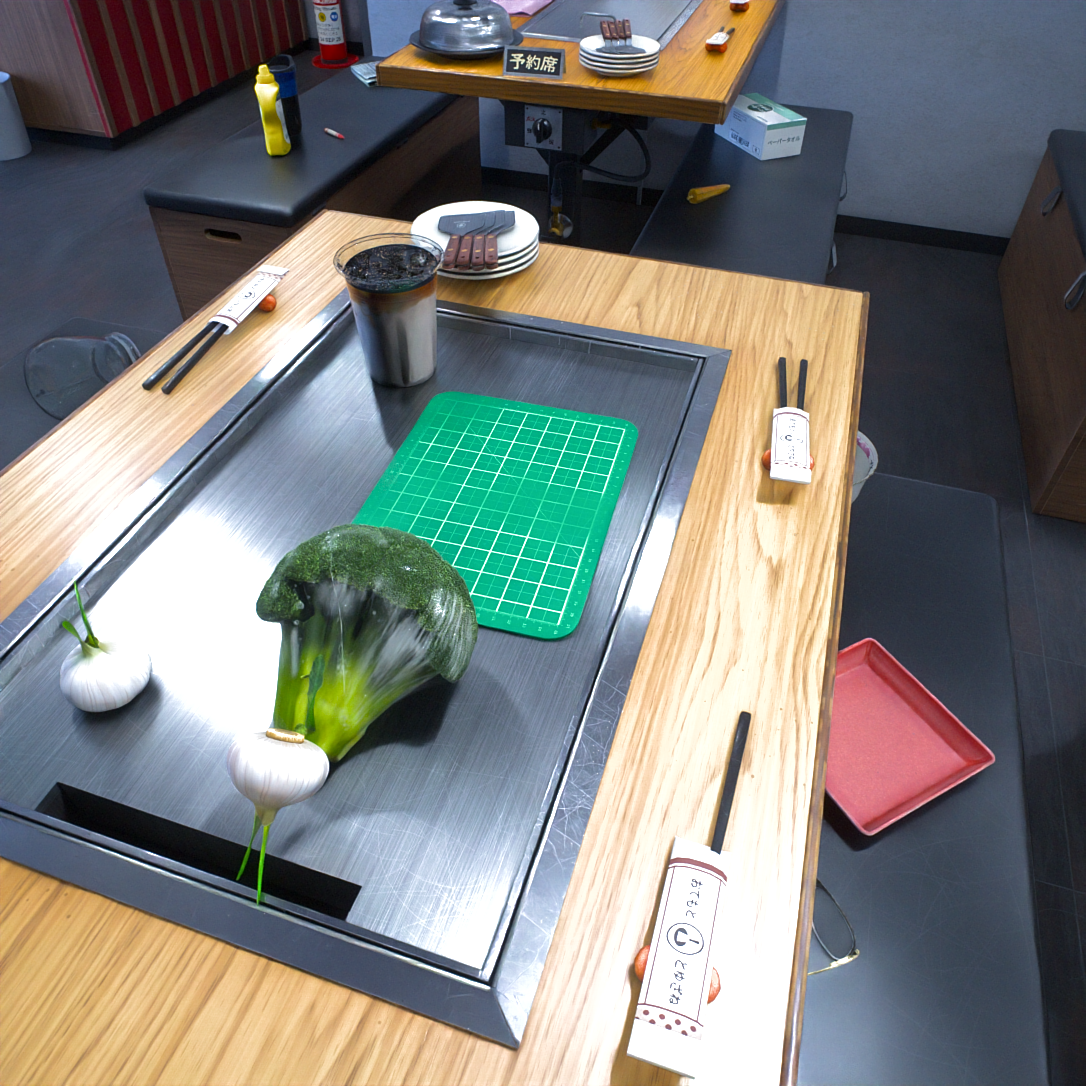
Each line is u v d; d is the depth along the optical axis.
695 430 0.832
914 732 0.897
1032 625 1.582
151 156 3.239
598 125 1.745
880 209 2.717
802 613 0.666
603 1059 0.442
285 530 0.748
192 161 2.067
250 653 0.650
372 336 0.865
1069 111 2.388
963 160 2.552
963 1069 0.679
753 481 0.781
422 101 2.409
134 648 0.608
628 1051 0.418
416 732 0.600
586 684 0.613
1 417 1.298
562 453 0.827
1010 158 2.510
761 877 0.513
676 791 0.554
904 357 2.252
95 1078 0.432
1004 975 0.732
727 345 0.952
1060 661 1.521
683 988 0.441
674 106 1.605
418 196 2.474
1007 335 2.323
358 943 0.479
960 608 1.037
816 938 0.751
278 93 2.019
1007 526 1.778
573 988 0.467
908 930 0.757
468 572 0.710
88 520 0.735
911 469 1.912
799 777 0.562
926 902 0.775
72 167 3.154
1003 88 2.401
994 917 0.768
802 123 2.071
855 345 0.955
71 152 3.264
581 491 0.786
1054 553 1.721
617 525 0.757
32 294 2.453
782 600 0.676
